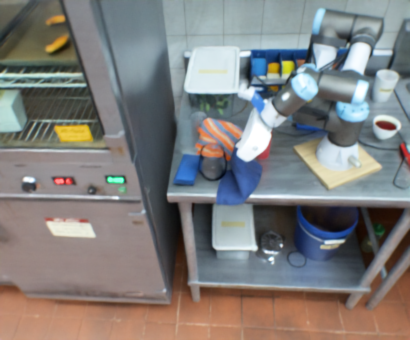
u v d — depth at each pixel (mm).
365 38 917
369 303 1698
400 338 1645
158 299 1644
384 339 1646
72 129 895
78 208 1143
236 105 1408
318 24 982
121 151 933
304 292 1815
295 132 1286
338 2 1334
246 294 1823
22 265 1476
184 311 1780
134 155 987
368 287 1563
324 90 886
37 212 1176
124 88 870
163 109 1404
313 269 1637
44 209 1161
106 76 768
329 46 989
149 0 1122
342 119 1021
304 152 1194
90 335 1726
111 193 1079
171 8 1393
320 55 1010
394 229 1255
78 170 1011
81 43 715
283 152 1222
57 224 1221
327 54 1003
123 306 1813
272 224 1810
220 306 1788
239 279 1623
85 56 736
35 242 1326
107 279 1520
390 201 1075
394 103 1367
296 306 1768
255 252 1706
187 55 1506
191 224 1302
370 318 1712
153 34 1191
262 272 1640
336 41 980
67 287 1611
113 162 970
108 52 758
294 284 1594
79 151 947
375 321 1703
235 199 1097
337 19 961
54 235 1278
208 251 1726
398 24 1378
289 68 1405
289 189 1113
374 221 2073
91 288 1601
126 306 1812
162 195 1412
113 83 795
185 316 1763
